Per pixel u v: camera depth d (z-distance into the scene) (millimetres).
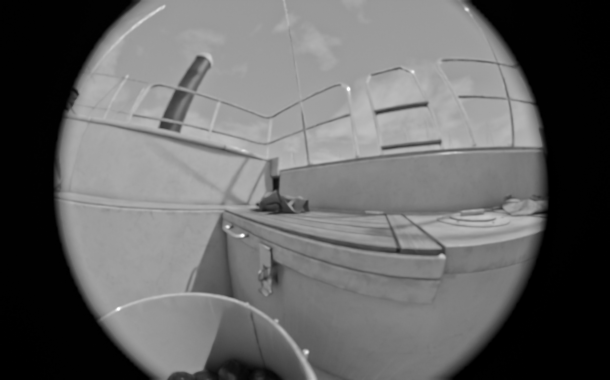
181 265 250
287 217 320
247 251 300
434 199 309
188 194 433
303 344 155
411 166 373
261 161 789
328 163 689
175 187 391
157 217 220
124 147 209
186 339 51
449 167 279
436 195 306
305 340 155
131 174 239
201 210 349
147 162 298
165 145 363
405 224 197
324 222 265
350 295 134
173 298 68
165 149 363
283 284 211
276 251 207
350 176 523
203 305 87
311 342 146
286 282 207
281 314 204
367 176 477
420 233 133
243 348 82
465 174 235
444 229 127
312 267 160
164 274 196
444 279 68
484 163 177
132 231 150
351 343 106
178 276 231
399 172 400
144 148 285
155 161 327
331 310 144
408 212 360
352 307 127
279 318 206
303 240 176
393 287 93
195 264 289
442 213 255
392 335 78
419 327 61
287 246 193
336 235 168
